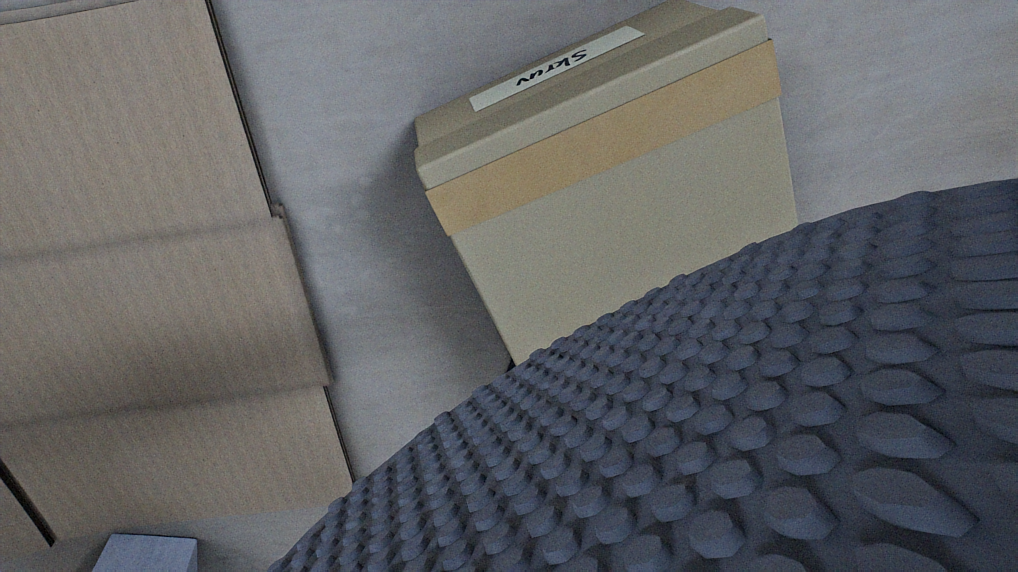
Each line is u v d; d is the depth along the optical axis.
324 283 0.255
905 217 0.057
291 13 0.201
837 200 0.244
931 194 0.060
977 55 0.218
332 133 0.222
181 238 0.233
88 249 0.234
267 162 0.227
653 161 0.173
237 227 0.232
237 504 0.313
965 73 0.220
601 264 0.189
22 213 0.225
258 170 0.223
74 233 0.230
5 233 0.229
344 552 0.060
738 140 0.171
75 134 0.211
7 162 0.215
